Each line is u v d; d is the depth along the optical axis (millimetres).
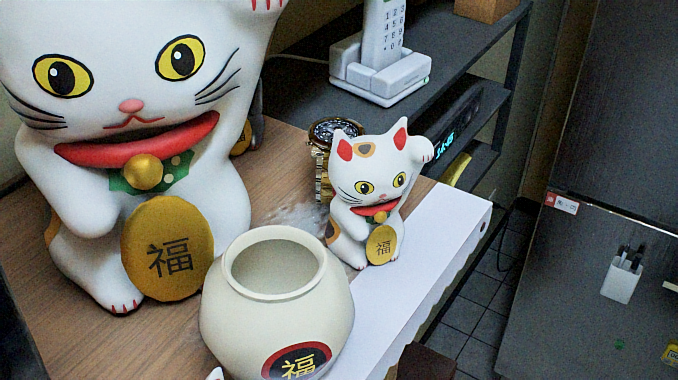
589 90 1358
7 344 243
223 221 441
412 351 1081
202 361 402
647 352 1630
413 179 453
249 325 342
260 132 587
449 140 855
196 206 426
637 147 1364
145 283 413
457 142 895
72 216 366
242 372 356
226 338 349
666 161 1344
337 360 406
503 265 2527
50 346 407
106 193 378
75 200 366
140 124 362
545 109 2484
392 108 681
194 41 348
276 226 383
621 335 1648
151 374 393
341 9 925
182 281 422
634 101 1316
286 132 612
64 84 325
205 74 358
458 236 502
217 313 351
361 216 448
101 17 324
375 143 433
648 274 1510
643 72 1276
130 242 394
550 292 1704
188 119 376
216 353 360
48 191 370
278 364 348
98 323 423
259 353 345
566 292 1675
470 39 824
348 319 372
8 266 461
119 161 366
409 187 458
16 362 250
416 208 528
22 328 247
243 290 342
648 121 1322
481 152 1089
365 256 468
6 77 336
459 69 757
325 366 370
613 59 1295
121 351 406
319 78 729
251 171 561
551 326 1765
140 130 375
